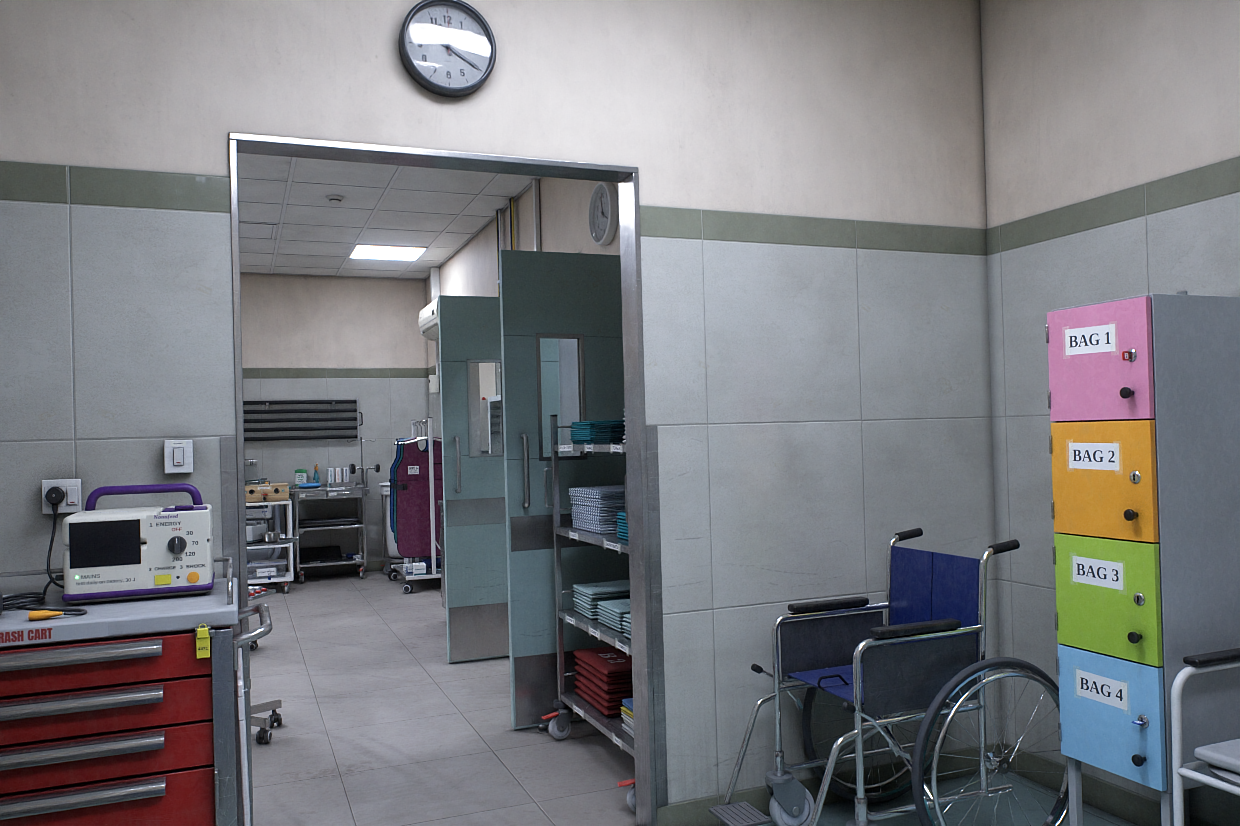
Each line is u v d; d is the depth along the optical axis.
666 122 3.063
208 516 2.202
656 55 3.055
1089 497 2.555
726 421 3.117
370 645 5.960
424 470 8.263
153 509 2.247
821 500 3.248
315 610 7.261
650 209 3.030
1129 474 2.439
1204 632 2.436
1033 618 3.369
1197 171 2.760
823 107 3.289
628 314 3.067
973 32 3.542
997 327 3.497
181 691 1.986
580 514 3.905
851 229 3.315
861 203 3.340
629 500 3.095
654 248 3.033
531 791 3.429
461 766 3.711
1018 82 3.386
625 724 3.494
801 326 3.232
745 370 3.147
